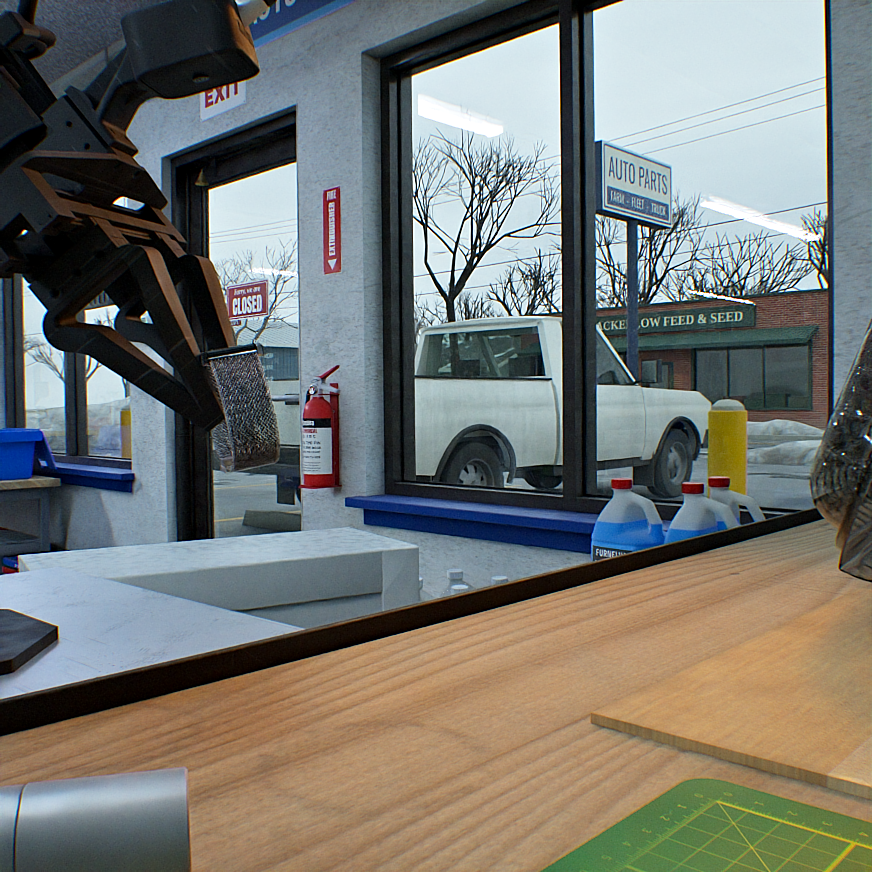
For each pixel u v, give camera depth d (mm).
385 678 396
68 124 372
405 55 2966
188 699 368
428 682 390
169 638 645
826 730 313
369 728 335
